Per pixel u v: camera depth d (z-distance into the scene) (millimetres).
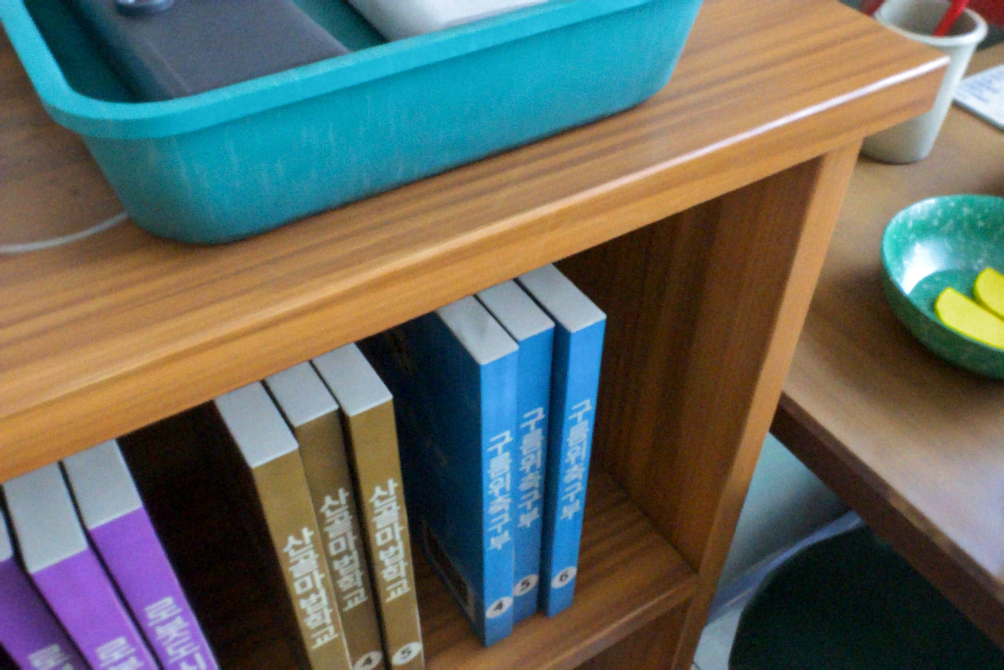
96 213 203
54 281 186
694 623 483
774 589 645
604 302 425
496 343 291
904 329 439
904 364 422
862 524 1027
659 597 435
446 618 426
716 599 941
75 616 249
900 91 255
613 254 402
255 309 180
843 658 602
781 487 1051
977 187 527
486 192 209
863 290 460
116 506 244
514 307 303
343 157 189
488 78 195
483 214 203
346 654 347
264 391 276
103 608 253
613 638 430
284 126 175
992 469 378
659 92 243
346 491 298
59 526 240
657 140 226
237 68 204
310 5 274
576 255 431
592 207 213
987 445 387
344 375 280
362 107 182
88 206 204
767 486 1025
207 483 481
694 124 231
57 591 239
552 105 213
